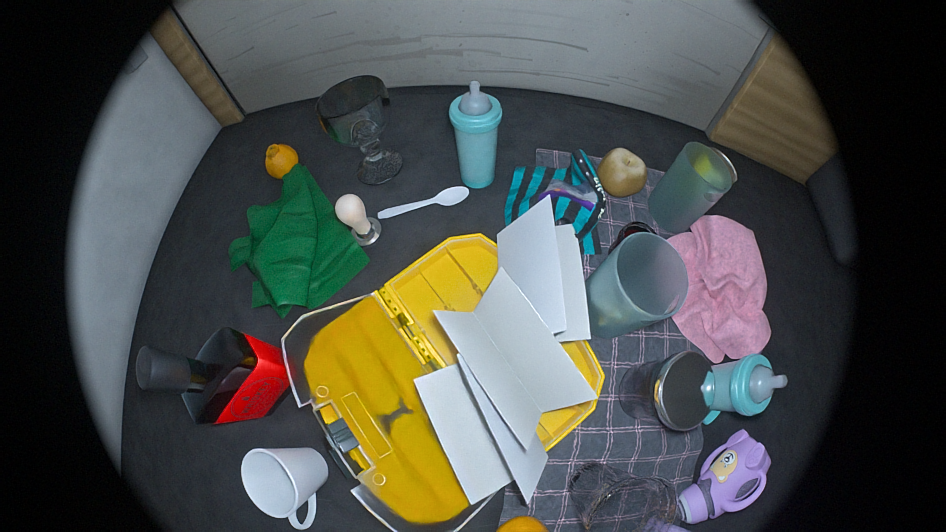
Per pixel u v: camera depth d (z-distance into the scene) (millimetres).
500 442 213
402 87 582
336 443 221
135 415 325
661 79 423
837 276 329
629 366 336
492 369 273
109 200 308
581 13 348
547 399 282
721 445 273
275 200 483
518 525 241
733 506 162
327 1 353
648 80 438
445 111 532
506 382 279
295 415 341
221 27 342
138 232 413
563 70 480
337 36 438
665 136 489
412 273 391
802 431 235
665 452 276
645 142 481
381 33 440
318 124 557
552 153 469
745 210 414
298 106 604
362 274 413
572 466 296
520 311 266
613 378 333
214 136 614
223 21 329
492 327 323
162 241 492
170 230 501
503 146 485
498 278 277
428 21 414
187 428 326
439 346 365
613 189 395
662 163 460
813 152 331
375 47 473
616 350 346
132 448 292
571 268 331
